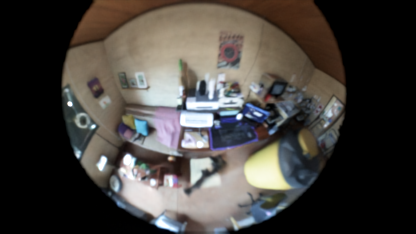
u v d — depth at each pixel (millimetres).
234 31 744
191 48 885
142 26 585
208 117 1195
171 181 570
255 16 558
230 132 1056
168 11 539
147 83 1144
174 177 647
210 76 1136
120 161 551
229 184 656
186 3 494
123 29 495
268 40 748
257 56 931
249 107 1180
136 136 946
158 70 1028
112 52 647
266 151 693
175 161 1081
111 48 593
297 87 1264
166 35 744
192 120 1238
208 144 917
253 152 1170
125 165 437
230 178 770
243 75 1133
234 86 1050
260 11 437
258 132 1005
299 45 590
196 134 1054
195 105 941
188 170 947
